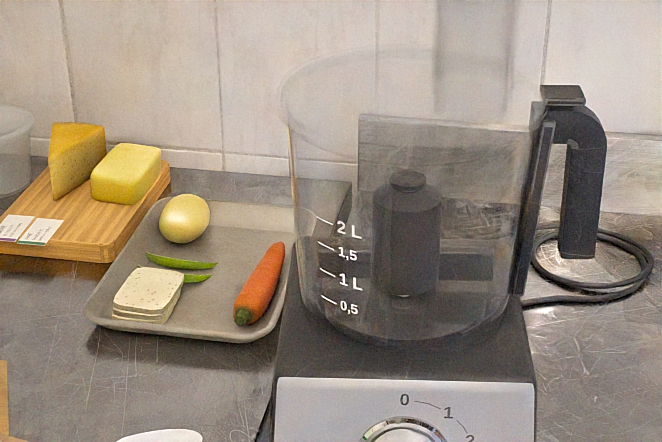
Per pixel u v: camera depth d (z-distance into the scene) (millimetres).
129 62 1381
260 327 1100
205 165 1433
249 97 1374
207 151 1426
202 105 1392
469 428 803
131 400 1003
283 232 1273
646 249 1225
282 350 825
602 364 1051
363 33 1307
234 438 956
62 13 1368
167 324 1108
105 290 1136
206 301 1145
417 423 798
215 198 1351
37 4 1365
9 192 1364
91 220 1250
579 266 1210
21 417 981
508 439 804
